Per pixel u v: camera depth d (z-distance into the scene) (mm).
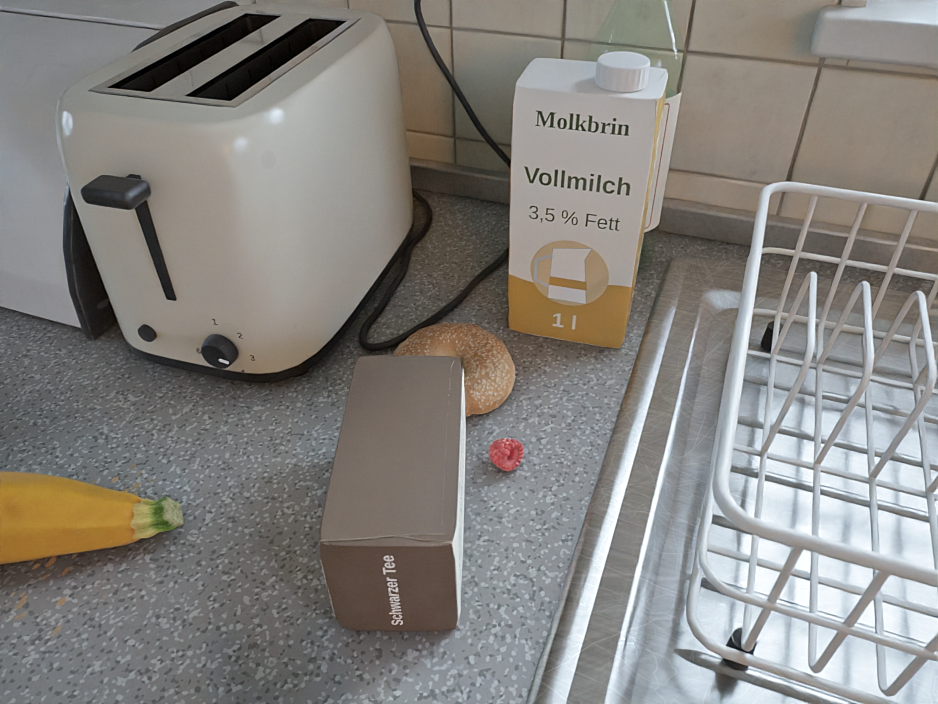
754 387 517
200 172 415
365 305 581
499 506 435
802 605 385
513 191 487
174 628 378
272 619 381
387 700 348
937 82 538
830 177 607
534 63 474
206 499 442
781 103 586
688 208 652
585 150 453
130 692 352
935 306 575
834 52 524
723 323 574
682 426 484
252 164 420
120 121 417
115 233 459
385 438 376
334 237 507
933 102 547
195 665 362
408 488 350
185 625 379
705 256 641
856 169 596
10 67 559
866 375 385
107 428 490
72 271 529
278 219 447
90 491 404
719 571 403
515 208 494
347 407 394
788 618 381
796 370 530
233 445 476
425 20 652
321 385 519
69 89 451
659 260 637
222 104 425
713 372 530
